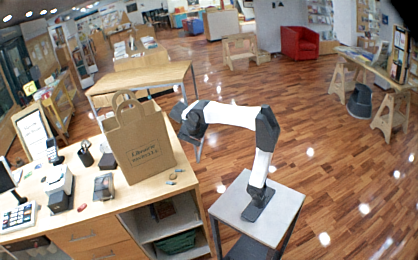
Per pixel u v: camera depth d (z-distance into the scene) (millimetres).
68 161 1351
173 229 1307
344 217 1639
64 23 11262
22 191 1195
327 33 4454
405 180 1670
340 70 2739
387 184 1728
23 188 1217
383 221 1456
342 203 1751
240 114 688
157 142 1030
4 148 3432
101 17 12448
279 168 2238
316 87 3429
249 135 2713
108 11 12388
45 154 2693
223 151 2572
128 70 2337
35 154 2640
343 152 2219
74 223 966
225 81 3977
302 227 1690
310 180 2040
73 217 988
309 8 4082
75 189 1139
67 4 6599
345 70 3930
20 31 4459
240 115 689
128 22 10490
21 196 1159
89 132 3428
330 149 2296
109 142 917
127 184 1112
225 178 2266
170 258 1583
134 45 4223
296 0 4093
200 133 930
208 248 1605
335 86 2999
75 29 12282
